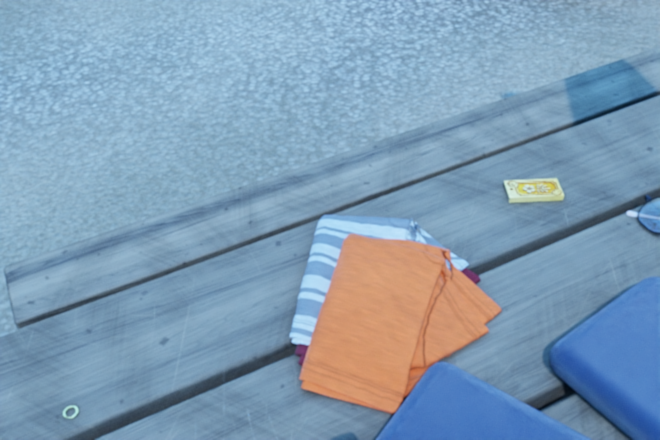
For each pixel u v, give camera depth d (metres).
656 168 0.791
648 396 0.533
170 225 1.192
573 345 0.571
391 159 1.308
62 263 1.133
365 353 0.584
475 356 0.608
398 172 1.278
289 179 1.274
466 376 0.554
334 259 0.660
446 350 0.600
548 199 0.755
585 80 1.489
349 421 0.565
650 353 0.562
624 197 0.756
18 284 1.102
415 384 0.578
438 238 0.719
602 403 0.545
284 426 0.564
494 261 0.703
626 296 0.610
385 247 0.650
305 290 0.636
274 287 0.677
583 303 0.648
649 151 0.815
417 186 0.783
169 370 0.609
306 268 0.657
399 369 0.578
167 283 0.686
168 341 0.632
